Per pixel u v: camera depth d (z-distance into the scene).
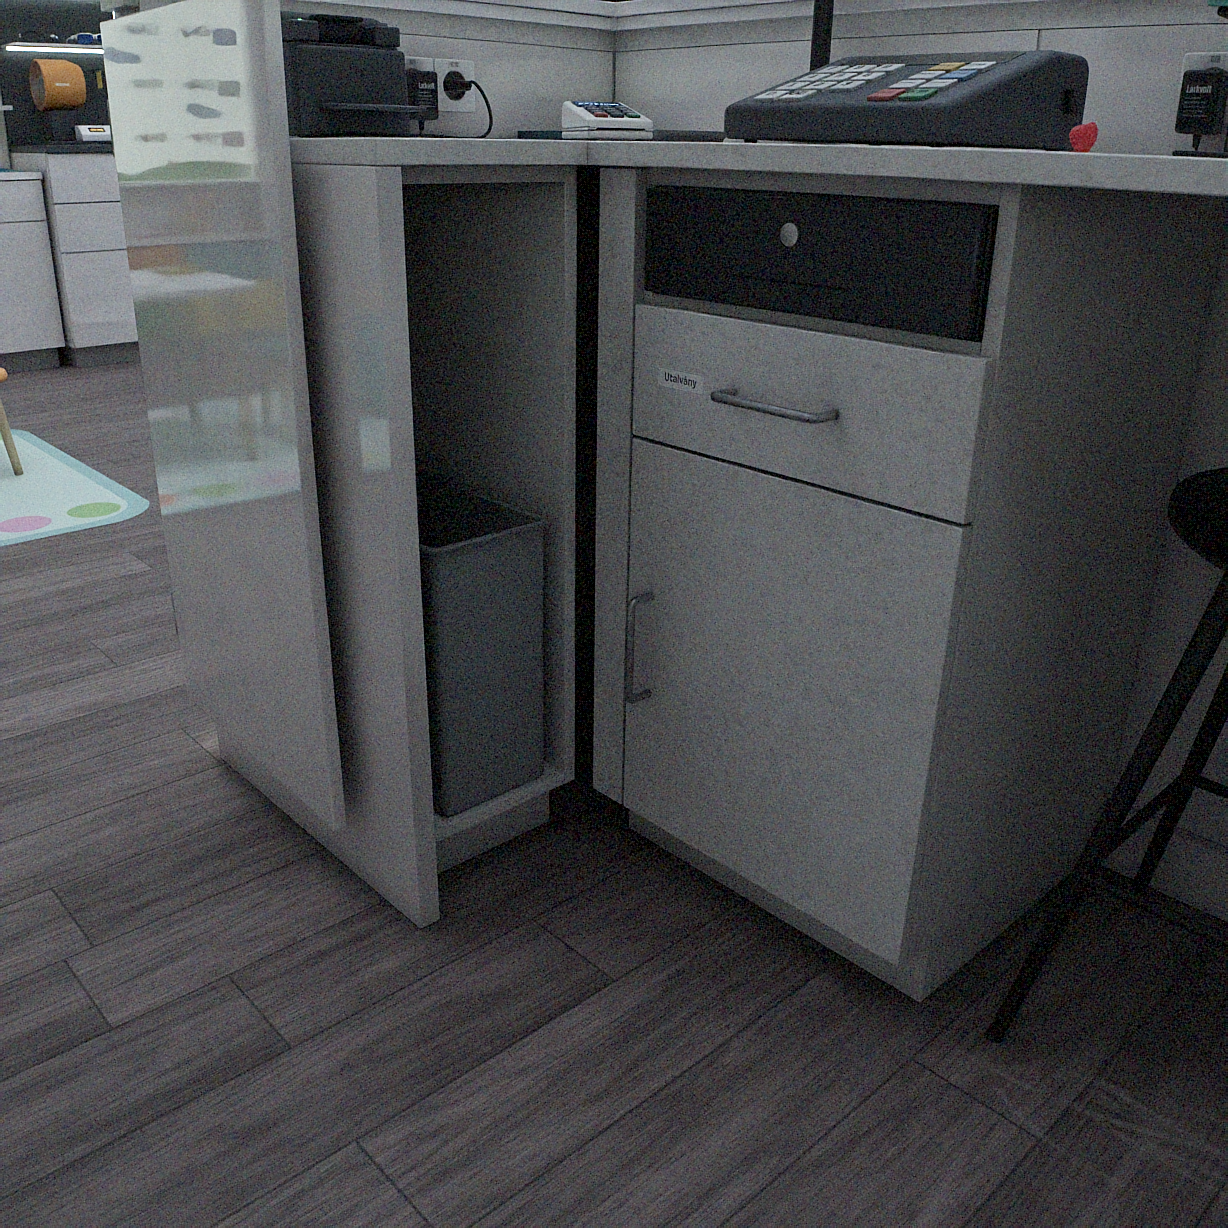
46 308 4.582
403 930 1.369
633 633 1.313
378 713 1.304
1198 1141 1.079
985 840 1.241
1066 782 1.367
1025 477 1.045
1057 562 1.152
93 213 4.523
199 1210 0.993
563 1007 1.251
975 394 0.950
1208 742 1.252
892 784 1.127
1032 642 1.168
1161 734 1.051
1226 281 1.231
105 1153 1.047
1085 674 1.302
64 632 2.173
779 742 1.229
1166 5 1.199
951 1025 1.231
